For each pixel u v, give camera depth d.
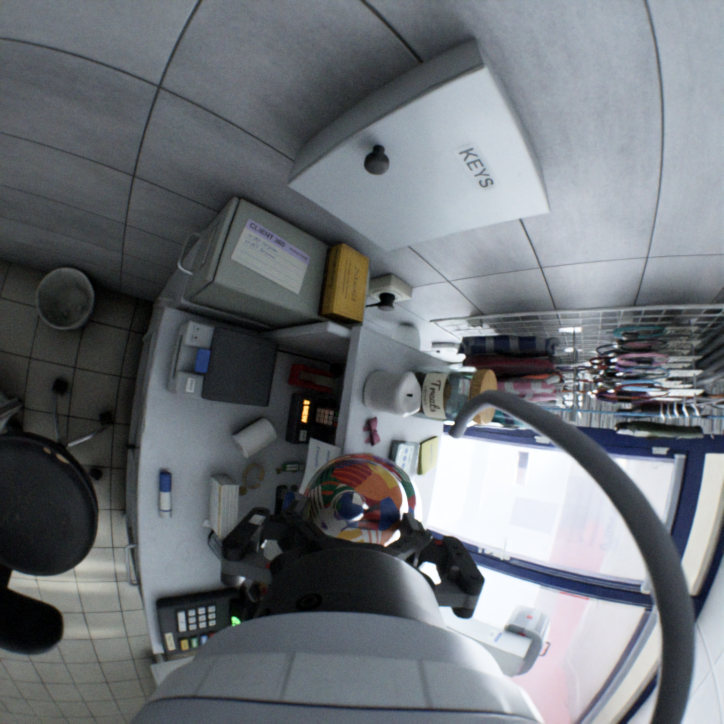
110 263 0.668
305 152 0.267
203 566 0.512
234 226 0.369
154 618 0.404
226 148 0.284
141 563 0.415
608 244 0.328
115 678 0.653
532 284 0.525
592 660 1.381
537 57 0.125
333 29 0.138
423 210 0.293
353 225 0.344
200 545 0.515
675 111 0.098
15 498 0.302
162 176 0.328
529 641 1.011
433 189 0.256
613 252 0.341
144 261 0.653
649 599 0.828
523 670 0.965
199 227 0.482
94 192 0.340
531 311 0.596
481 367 0.734
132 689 0.689
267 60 0.167
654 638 0.816
